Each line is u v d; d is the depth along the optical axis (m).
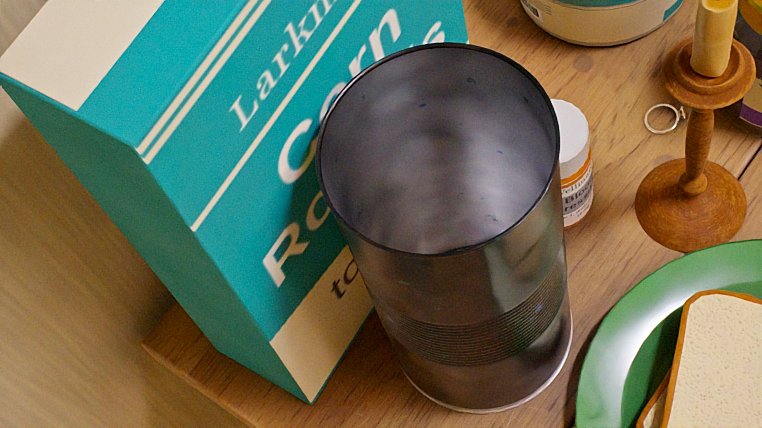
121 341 0.702
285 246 0.548
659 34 0.733
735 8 0.513
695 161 0.625
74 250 0.623
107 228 0.637
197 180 0.458
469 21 0.761
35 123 0.465
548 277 0.540
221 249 0.497
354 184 0.559
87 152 0.457
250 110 0.469
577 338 0.654
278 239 0.538
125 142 0.415
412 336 0.565
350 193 0.556
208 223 0.479
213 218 0.480
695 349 0.604
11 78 0.434
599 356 0.631
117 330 0.693
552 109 0.490
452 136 0.580
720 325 0.607
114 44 0.433
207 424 0.849
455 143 0.586
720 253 0.646
